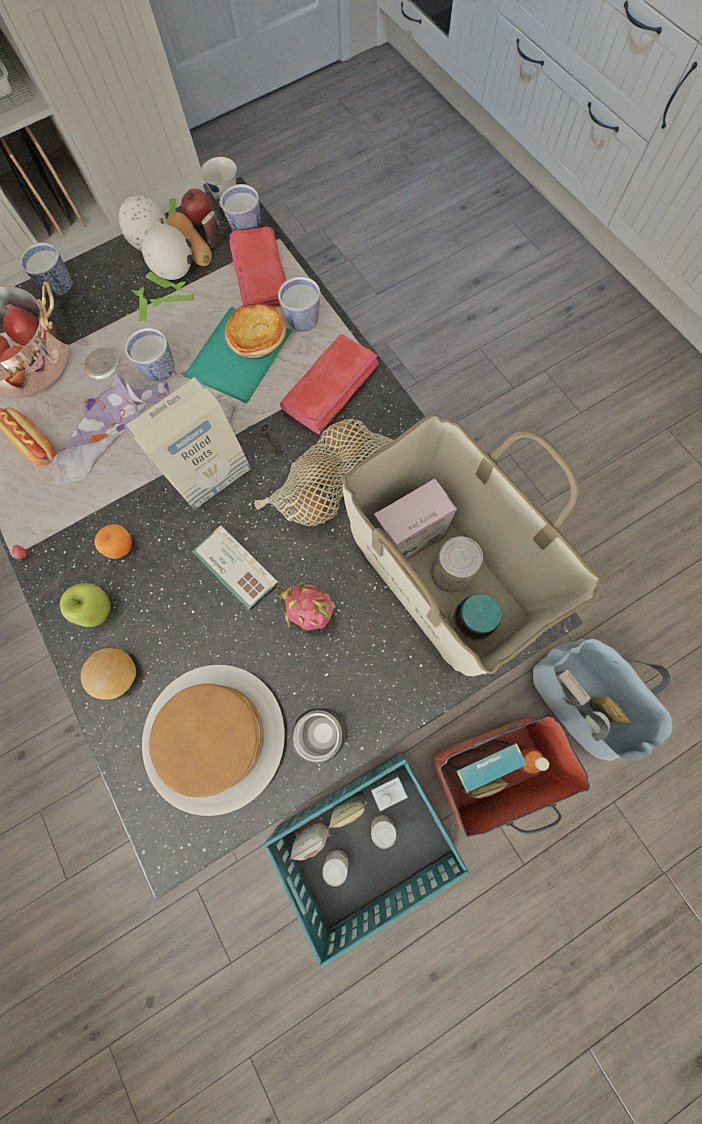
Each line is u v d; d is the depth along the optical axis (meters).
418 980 1.480
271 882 1.568
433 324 2.121
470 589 0.865
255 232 1.071
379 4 2.453
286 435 0.969
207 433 0.784
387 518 0.769
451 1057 1.425
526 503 0.659
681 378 1.996
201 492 0.901
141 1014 1.487
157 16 2.095
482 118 2.359
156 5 2.066
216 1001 1.488
